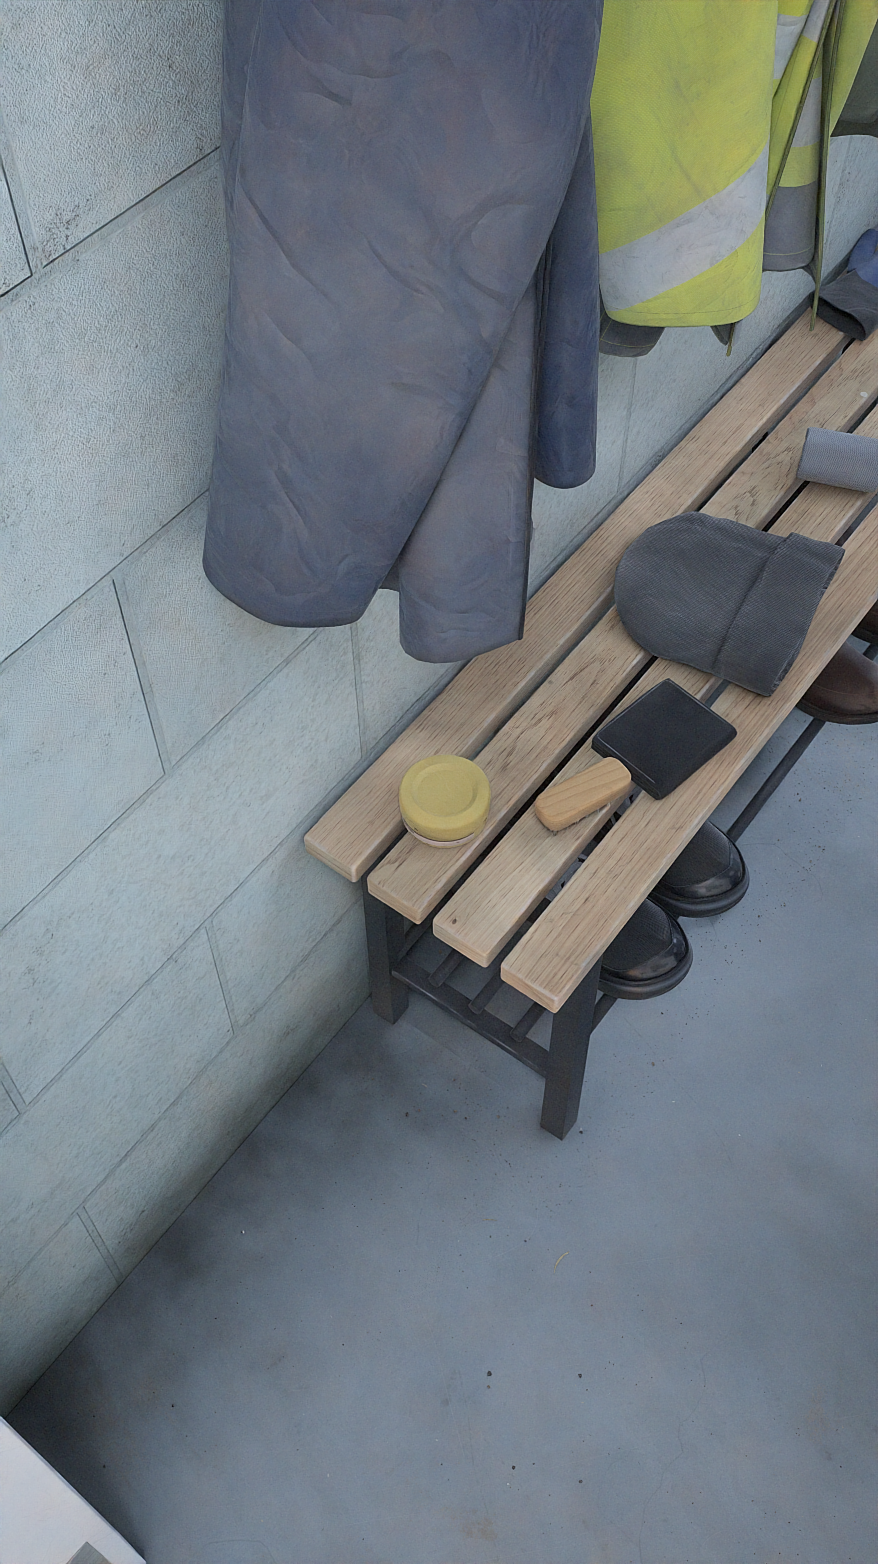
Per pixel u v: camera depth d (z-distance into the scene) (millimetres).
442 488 972
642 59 1063
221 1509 1475
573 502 1567
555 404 1027
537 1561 1446
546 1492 1482
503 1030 1631
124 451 930
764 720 1475
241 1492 1484
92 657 1008
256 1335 1572
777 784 1806
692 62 1048
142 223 845
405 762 1449
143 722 1099
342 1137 1699
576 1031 1474
